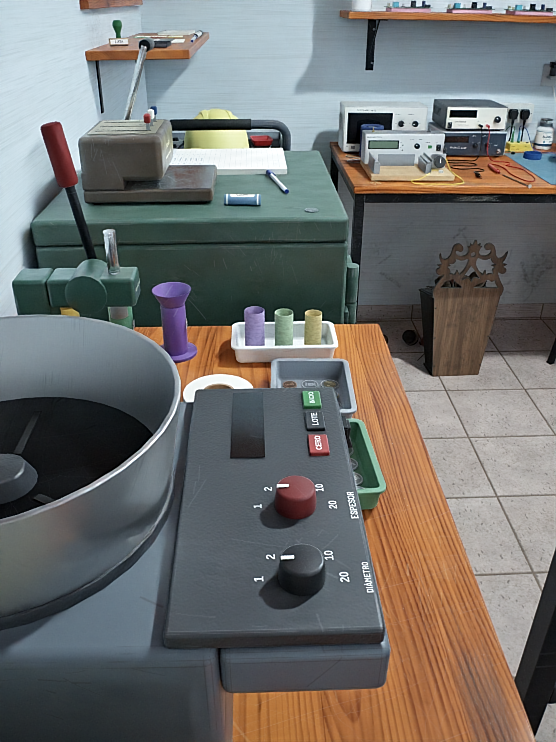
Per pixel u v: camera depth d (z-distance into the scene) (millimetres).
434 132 2151
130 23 2153
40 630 348
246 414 505
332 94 2508
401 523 695
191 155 1492
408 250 2835
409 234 2799
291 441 477
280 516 409
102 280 749
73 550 342
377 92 2510
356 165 2231
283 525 402
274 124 1792
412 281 2907
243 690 350
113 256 750
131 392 493
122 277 753
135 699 351
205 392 535
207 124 1783
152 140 1129
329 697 521
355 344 1045
